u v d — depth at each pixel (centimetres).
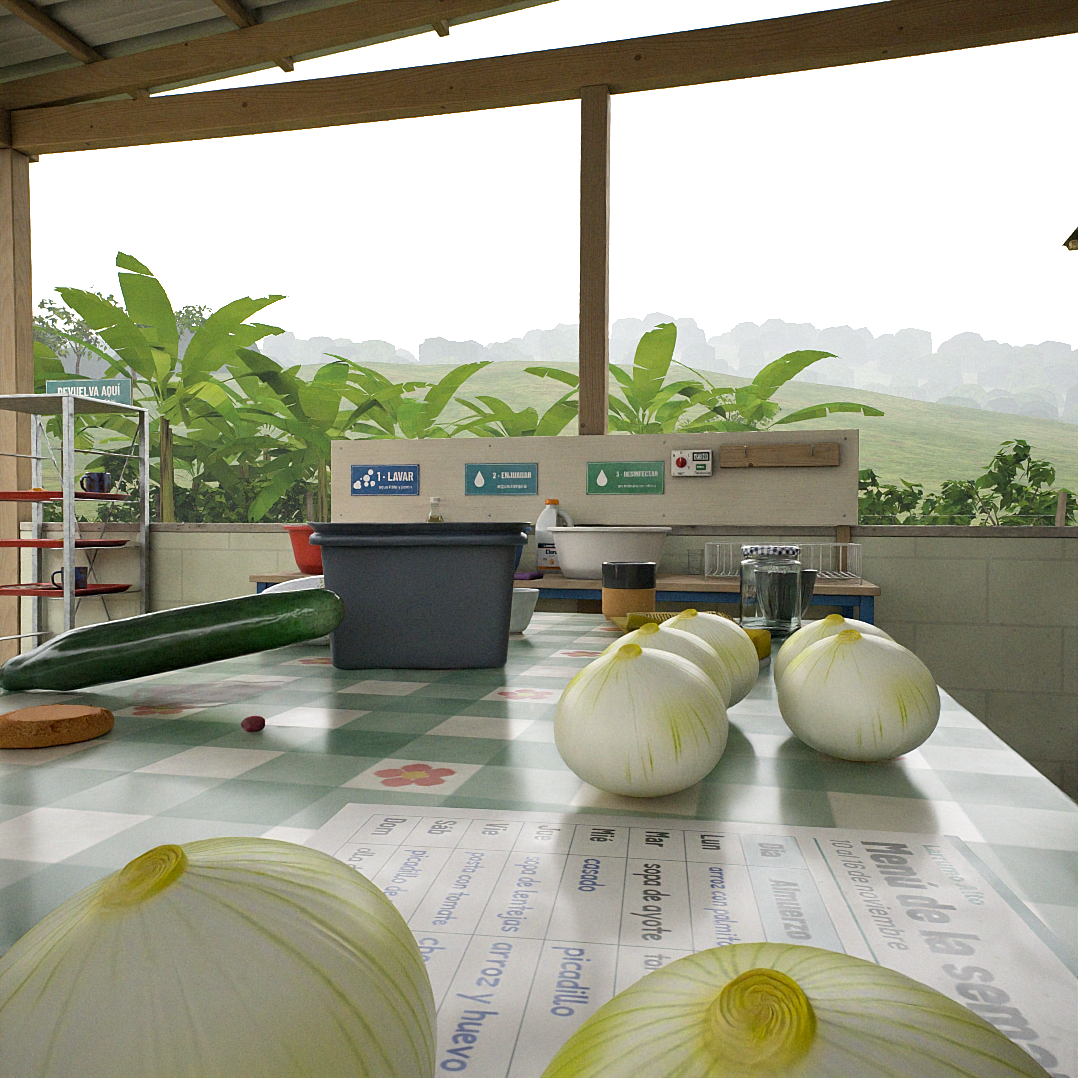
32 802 43.7
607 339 300.9
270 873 16.3
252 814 41.6
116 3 319.1
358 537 80.7
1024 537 266.9
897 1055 10.9
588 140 296.1
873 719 47.9
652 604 128.4
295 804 43.1
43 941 15.2
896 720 47.8
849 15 276.6
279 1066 13.6
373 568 82.2
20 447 354.0
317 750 53.4
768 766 50.3
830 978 12.2
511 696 70.6
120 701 68.5
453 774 48.3
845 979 12.3
